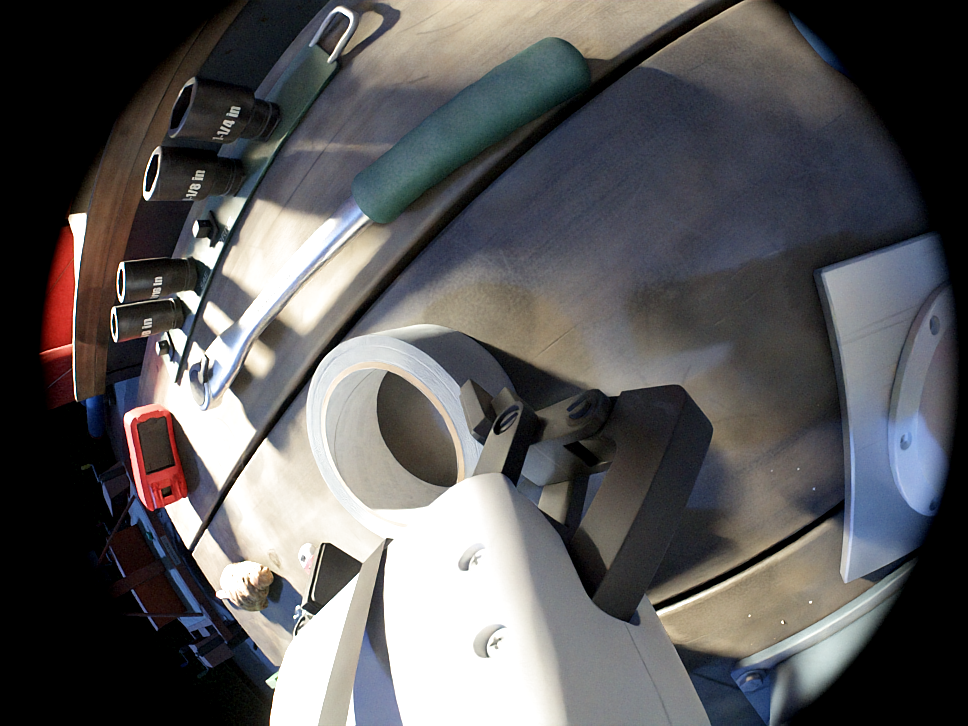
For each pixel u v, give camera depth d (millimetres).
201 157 211
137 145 254
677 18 136
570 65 144
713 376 173
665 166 162
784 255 149
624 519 64
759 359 162
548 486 113
